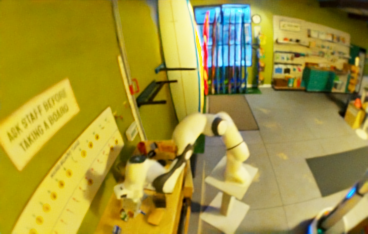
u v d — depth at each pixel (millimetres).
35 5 351
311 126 2654
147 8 1718
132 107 1432
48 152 540
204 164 2340
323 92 3901
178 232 1356
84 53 793
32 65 438
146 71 1791
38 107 490
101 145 958
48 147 544
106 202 934
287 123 2894
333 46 3341
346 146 1902
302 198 1475
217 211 1627
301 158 2045
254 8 3473
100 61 963
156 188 566
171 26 1935
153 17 1951
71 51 682
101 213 851
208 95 4505
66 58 653
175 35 1982
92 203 791
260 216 1458
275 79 4432
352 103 2228
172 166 615
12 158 325
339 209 710
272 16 3479
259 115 3301
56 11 499
